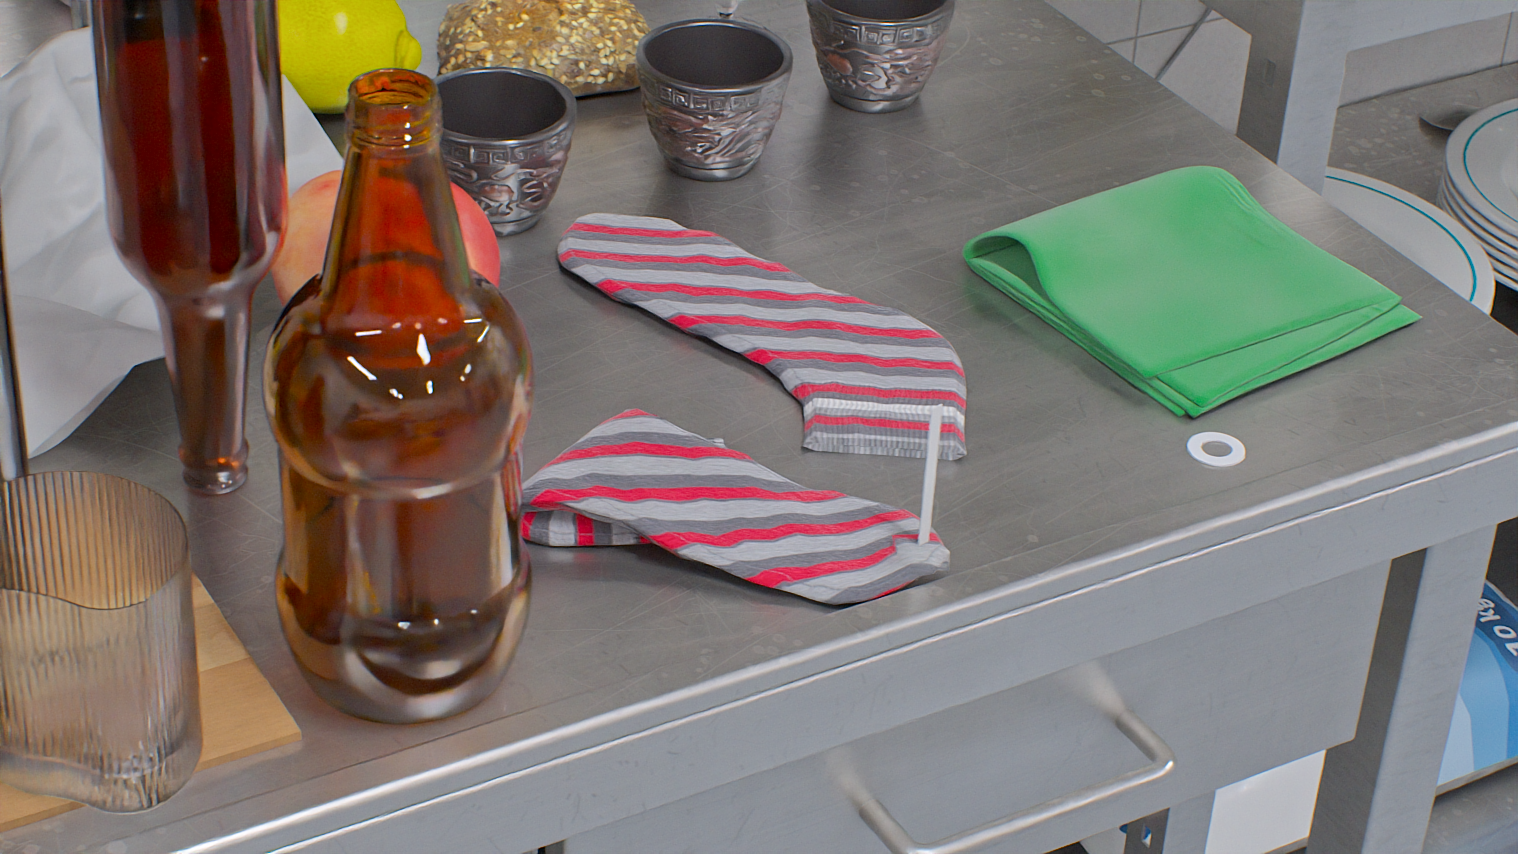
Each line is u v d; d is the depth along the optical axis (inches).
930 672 44.35
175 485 46.32
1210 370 49.93
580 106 57.51
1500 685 81.08
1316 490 46.94
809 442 47.86
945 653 44.30
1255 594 47.43
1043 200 55.27
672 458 46.07
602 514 44.91
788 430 48.43
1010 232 51.86
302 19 54.88
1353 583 50.66
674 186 55.04
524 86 53.72
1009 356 50.65
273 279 51.60
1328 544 47.73
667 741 42.19
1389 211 74.89
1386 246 54.44
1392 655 53.01
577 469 45.51
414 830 40.53
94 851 38.59
